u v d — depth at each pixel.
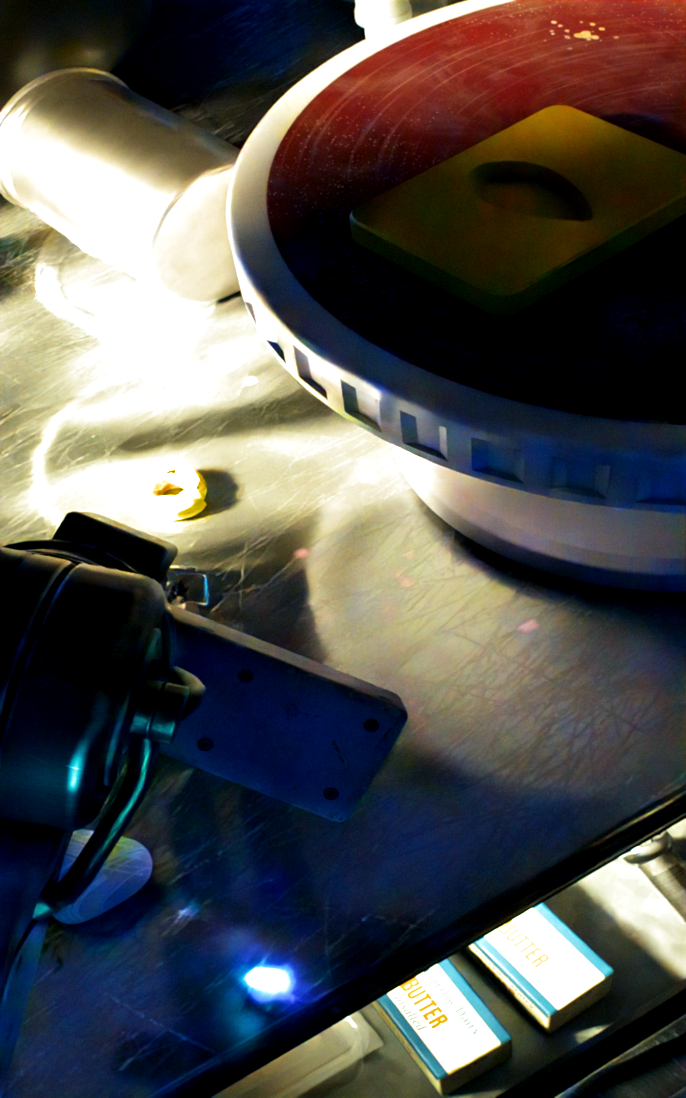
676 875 1.117
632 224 0.512
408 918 0.525
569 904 1.158
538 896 0.554
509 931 1.082
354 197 0.555
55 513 0.679
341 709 0.408
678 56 0.605
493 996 1.111
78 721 0.281
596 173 0.534
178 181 0.702
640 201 0.520
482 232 0.515
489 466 0.489
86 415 0.724
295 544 0.654
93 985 0.517
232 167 0.711
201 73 0.939
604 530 0.611
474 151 0.550
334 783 0.409
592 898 1.160
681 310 0.495
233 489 0.680
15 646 0.284
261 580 0.641
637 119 0.576
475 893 0.530
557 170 0.537
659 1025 1.371
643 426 0.460
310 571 0.642
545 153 0.545
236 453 0.697
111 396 0.732
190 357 0.748
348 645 0.612
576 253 0.502
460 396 0.476
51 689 0.282
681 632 0.603
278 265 0.532
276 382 0.729
